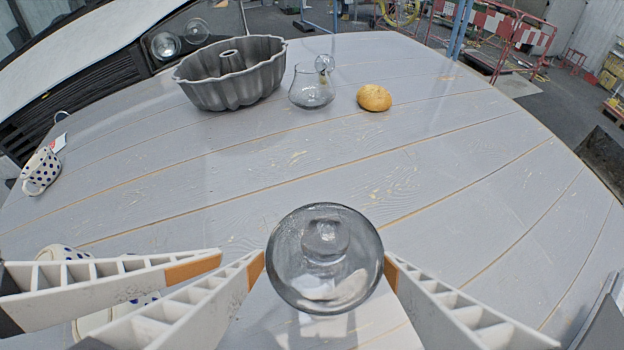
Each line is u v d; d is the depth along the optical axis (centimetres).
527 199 26.2
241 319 19.1
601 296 13.9
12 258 19.5
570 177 28.3
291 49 65.4
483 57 288.9
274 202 28.2
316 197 28.5
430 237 24.1
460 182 29.0
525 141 35.0
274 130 37.6
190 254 10.1
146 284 8.1
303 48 65.5
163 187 30.4
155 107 47.4
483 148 33.6
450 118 39.3
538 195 26.5
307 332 18.3
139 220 26.5
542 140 35.3
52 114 64.1
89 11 67.6
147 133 40.2
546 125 174.0
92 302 6.0
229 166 32.6
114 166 34.2
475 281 20.0
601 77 302.7
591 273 16.8
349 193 28.7
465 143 34.5
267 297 20.6
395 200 27.7
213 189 29.8
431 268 21.7
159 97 50.9
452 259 22.0
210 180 30.9
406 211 26.6
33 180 27.2
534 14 423.0
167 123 41.8
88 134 43.4
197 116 42.4
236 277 9.1
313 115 40.1
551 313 15.5
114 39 56.7
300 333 18.3
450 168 30.8
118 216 26.9
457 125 37.8
